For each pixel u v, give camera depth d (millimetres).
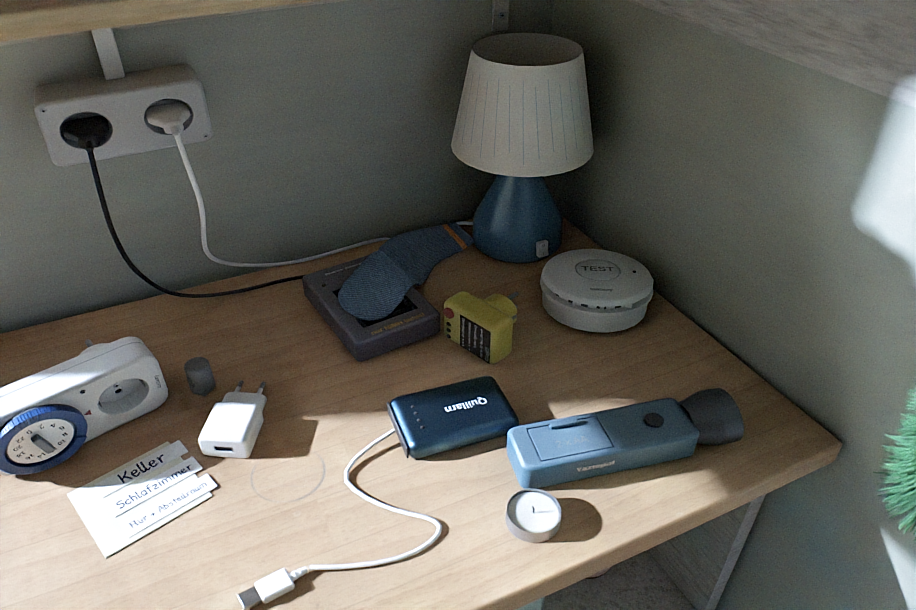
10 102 630
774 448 582
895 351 526
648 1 668
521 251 800
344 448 591
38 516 536
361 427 610
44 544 516
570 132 712
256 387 652
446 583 488
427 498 548
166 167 721
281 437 602
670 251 736
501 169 720
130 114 632
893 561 574
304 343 703
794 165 567
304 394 644
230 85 704
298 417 621
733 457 575
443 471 570
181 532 524
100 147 636
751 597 759
